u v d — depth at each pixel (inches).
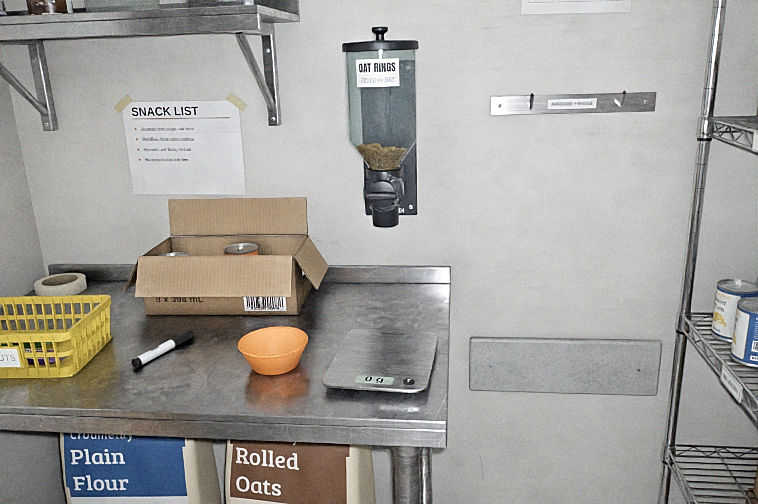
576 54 51.82
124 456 53.57
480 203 56.33
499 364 59.70
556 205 55.59
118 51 56.19
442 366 42.54
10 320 52.98
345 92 54.90
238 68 55.38
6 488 58.09
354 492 51.46
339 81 54.69
